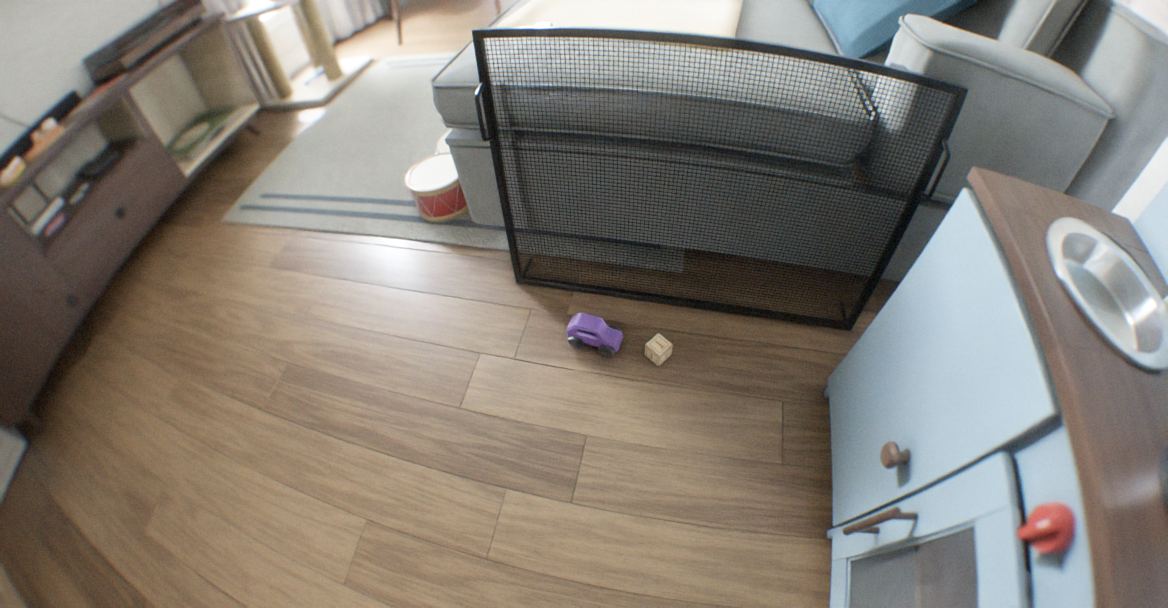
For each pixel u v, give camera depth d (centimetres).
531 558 66.0
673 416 80.3
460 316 95.4
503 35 59.7
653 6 87.6
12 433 65.1
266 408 82.2
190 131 136.0
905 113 55.3
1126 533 16.2
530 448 77.5
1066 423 23.1
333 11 203.2
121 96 88.6
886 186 70.8
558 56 74.2
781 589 61.0
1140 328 28.3
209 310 99.4
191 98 141.0
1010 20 55.8
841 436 66.1
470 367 87.8
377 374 87.1
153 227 126.1
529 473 74.8
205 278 107.0
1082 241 33.4
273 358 89.9
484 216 99.5
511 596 62.3
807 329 90.2
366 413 81.8
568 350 89.5
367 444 77.9
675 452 76.2
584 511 70.6
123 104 91.4
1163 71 34.5
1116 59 41.1
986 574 26.9
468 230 110.6
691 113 69.8
